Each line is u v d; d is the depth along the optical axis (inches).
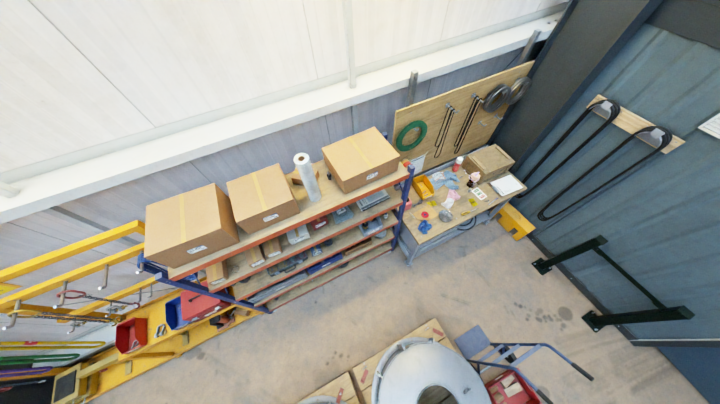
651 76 67.28
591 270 105.02
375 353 103.00
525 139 102.73
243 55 49.27
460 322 108.39
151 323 85.78
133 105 47.39
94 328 99.43
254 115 57.39
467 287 116.45
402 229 114.04
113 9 37.00
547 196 109.92
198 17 41.92
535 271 119.60
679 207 72.51
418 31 63.28
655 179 75.03
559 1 78.53
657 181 74.81
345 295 116.20
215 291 69.39
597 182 89.53
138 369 98.55
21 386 90.15
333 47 56.32
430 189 103.83
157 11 39.20
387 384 77.72
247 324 110.73
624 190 83.18
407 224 96.83
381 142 67.08
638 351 100.77
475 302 112.71
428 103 72.08
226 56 48.07
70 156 49.02
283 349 104.90
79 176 48.50
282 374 100.09
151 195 64.30
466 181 107.57
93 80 42.03
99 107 45.23
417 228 95.72
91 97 43.63
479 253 125.46
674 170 70.62
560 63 80.58
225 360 103.44
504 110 96.90
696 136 64.36
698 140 64.48
